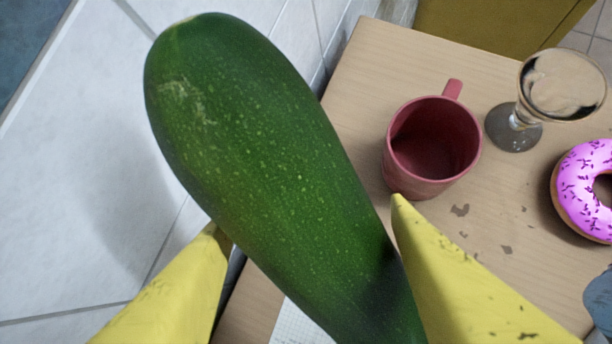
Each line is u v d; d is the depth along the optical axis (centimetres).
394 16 83.5
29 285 17.1
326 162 10.8
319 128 10.8
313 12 37.4
